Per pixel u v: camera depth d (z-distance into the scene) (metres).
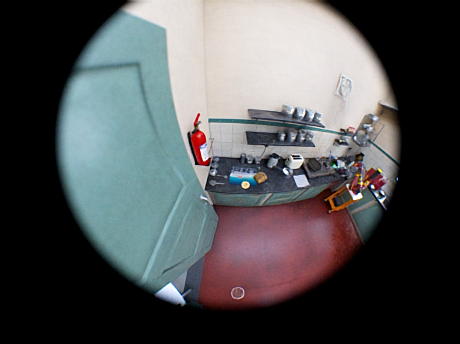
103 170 0.071
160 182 0.218
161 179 0.223
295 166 1.216
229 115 1.105
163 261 0.131
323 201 1.275
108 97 0.070
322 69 0.581
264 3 0.287
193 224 0.415
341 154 1.294
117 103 0.089
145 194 0.159
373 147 0.707
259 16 0.392
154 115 0.184
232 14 0.405
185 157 0.352
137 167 0.146
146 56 0.106
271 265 0.597
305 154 1.368
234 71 0.798
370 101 0.500
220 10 0.377
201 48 0.598
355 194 0.630
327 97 0.757
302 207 1.323
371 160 0.731
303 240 0.795
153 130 0.198
